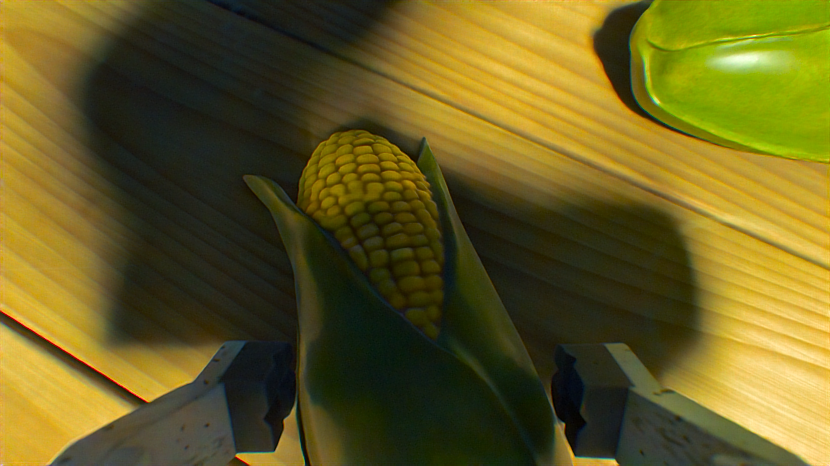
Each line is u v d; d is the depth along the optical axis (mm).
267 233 156
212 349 140
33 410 131
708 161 174
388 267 94
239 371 85
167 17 195
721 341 147
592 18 203
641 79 155
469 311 91
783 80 132
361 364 85
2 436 128
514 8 203
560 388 95
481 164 170
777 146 151
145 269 150
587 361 87
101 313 143
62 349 147
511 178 168
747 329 148
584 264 156
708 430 67
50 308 143
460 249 100
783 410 139
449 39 194
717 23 132
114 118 173
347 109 178
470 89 184
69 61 183
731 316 150
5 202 157
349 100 180
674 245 160
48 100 175
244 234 156
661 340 146
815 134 142
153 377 136
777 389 141
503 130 177
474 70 188
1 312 150
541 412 89
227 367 87
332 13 198
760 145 151
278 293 148
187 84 181
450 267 95
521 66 190
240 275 150
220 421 83
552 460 84
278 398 92
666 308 150
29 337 141
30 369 136
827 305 153
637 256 158
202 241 154
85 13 194
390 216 100
